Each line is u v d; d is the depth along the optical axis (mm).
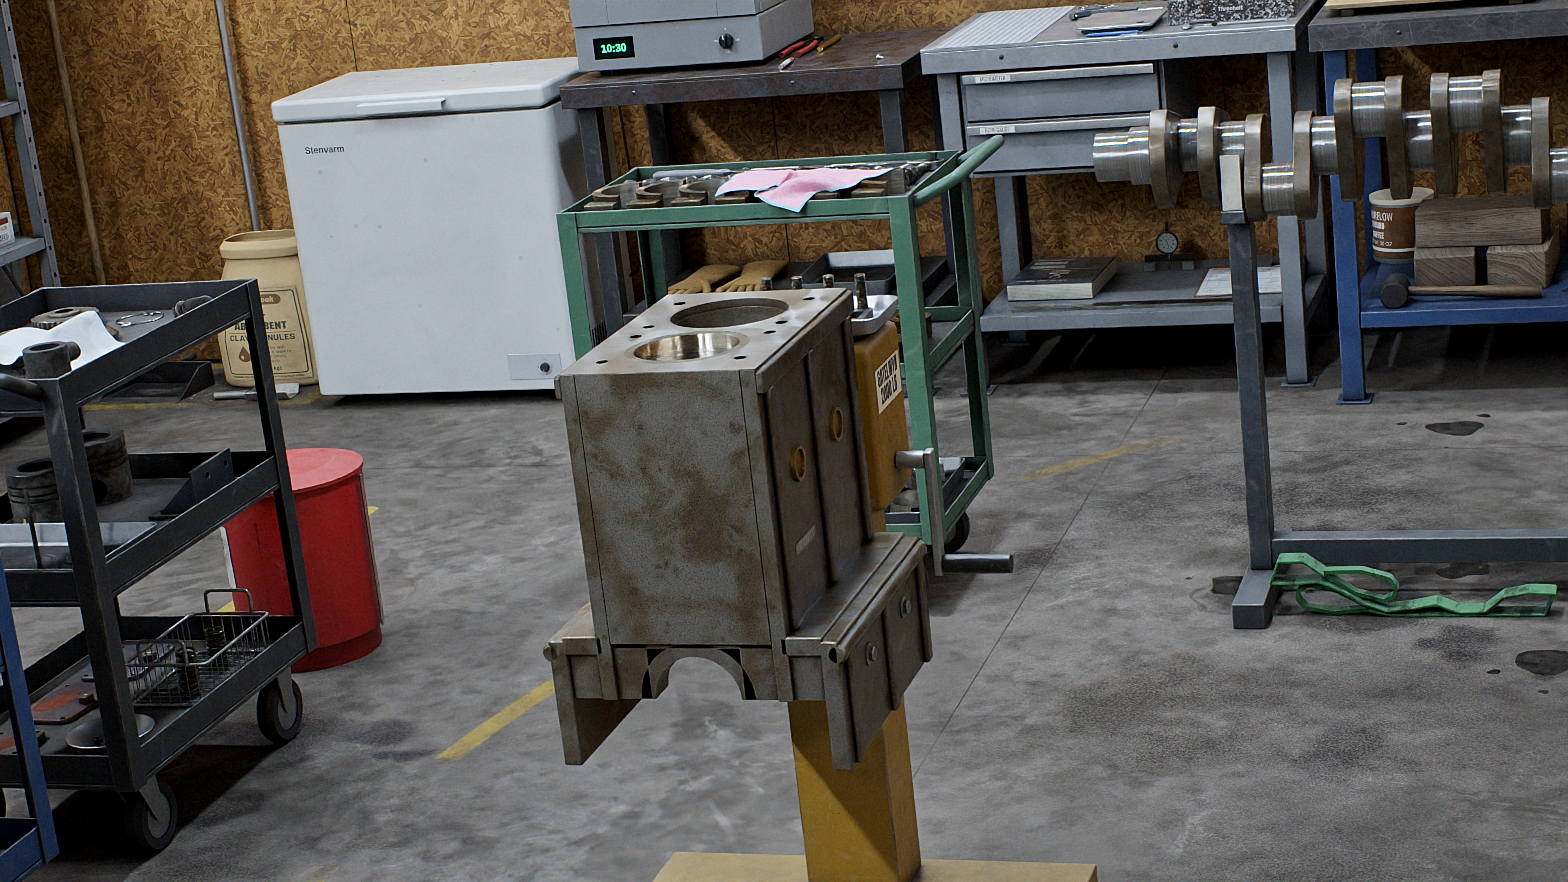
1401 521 5577
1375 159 6896
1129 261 7246
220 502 4783
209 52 7874
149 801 4597
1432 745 4481
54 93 8065
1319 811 4285
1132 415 6541
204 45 7872
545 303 7179
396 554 6124
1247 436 5175
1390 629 5003
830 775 3940
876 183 5153
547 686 5203
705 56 6904
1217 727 4652
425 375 7347
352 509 5416
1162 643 5062
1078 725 4728
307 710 5222
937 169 5312
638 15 6915
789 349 3319
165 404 7732
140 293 4988
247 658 5043
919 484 5246
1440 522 5545
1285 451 6126
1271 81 6437
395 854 4520
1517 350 6721
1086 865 4008
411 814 4676
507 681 5253
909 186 5334
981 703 4875
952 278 7263
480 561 6002
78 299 5031
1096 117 6574
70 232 8187
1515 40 6789
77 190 8138
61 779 4539
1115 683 4897
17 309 4968
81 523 4374
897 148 6757
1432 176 6946
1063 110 6595
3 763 4565
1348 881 4040
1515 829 4147
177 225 8072
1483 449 5980
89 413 7729
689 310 3572
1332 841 4176
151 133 8008
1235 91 7031
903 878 3978
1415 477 5844
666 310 3569
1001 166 6681
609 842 4471
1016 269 7260
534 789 4722
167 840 4657
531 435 6972
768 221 5185
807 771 3950
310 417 7404
